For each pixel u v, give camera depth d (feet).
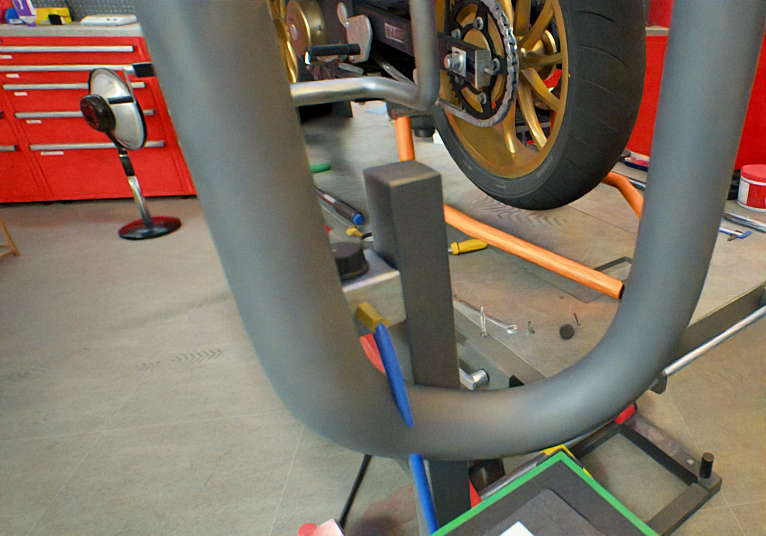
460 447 1.698
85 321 7.445
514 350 2.750
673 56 1.316
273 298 1.161
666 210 1.461
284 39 6.750
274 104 1.076
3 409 5.950
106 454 5.424
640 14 2.984
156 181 11.072
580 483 1.665
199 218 10.558
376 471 5.290
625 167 5.396
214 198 1.078
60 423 5.781
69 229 10.026
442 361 1.789
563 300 3.178
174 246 9.484
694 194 1.418
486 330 2.900
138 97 10.340
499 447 1.757
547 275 3.441
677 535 4.730
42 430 5.690
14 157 10.426
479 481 5.203
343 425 1.375
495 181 3.892
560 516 1.552
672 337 1.655
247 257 1.123
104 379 6.407
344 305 1.307
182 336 7.177
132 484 5.114
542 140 3.710
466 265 3.539
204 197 1.090
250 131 1.049
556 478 1.680
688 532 4.757
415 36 1.425
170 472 5.242
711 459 4.969
